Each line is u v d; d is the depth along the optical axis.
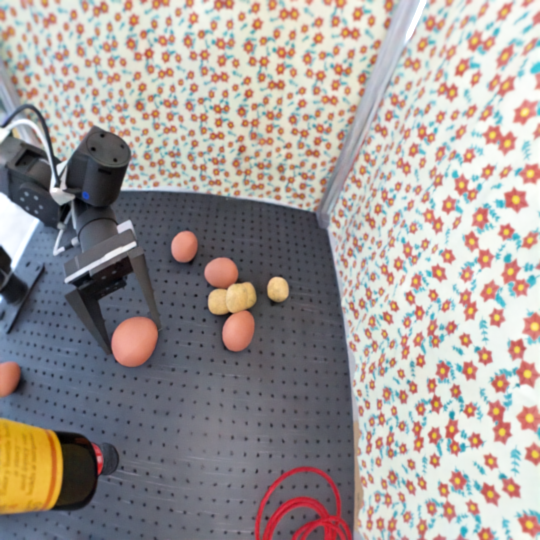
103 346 0.295
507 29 0.105
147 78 0.393
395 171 0.330
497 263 0.165
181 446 0.397
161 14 0.290
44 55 0.315
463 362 0.207
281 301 0.521
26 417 0.382
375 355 0.406
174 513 0.352
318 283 0.549
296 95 0.403
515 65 0.106
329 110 0.408
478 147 0.166
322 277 0.557
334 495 0.374
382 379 0.364
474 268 0.198
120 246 0.259
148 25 0.304
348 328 1.416
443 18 0.173
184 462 0.387
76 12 0.263
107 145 0.220
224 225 0.602
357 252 0.484
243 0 0.261
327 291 0.542
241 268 0.547
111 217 0.279
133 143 0.519
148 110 0.455
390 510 0.290
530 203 0.123
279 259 0.566
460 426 0.198
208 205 0.623
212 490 0.372
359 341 0.456
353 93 0.363
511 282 0.145
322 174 0.545
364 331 0.433
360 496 0.736
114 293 0.502
